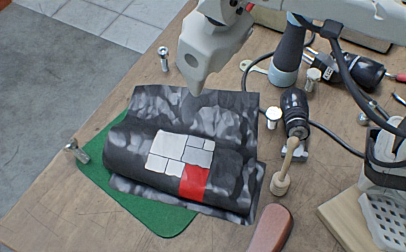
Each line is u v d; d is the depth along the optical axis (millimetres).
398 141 304
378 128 356
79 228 409
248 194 397
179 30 577
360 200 392
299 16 271
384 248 365
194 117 476
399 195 369
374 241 372
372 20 215
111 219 413
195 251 390
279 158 447
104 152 412
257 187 417
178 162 410
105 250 395
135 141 415
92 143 465
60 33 1844
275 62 476
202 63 296
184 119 477
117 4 1950
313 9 226
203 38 292
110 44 1789
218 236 398
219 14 259
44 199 430
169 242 396
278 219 387
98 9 1933
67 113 1571
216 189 398
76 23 1880
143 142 416
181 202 415
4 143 1500
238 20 306
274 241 374
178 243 395
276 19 544
